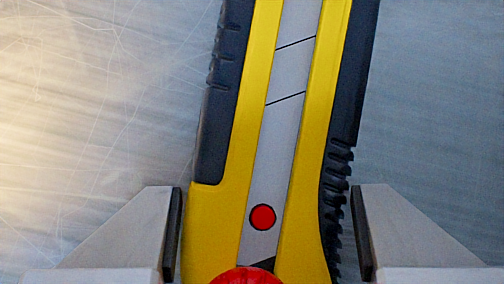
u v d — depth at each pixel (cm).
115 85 16.5
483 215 17.8
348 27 15.3
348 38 15.3
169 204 15.1
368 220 14.4
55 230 16.5
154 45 16.6
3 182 16.3
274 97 15.6
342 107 15.3
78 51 16.4
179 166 16.8
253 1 15.0
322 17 15.3
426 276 12.7
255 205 15.7
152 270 13.0
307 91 15.4
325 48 15.3
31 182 16.4
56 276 12.9
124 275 12.9
